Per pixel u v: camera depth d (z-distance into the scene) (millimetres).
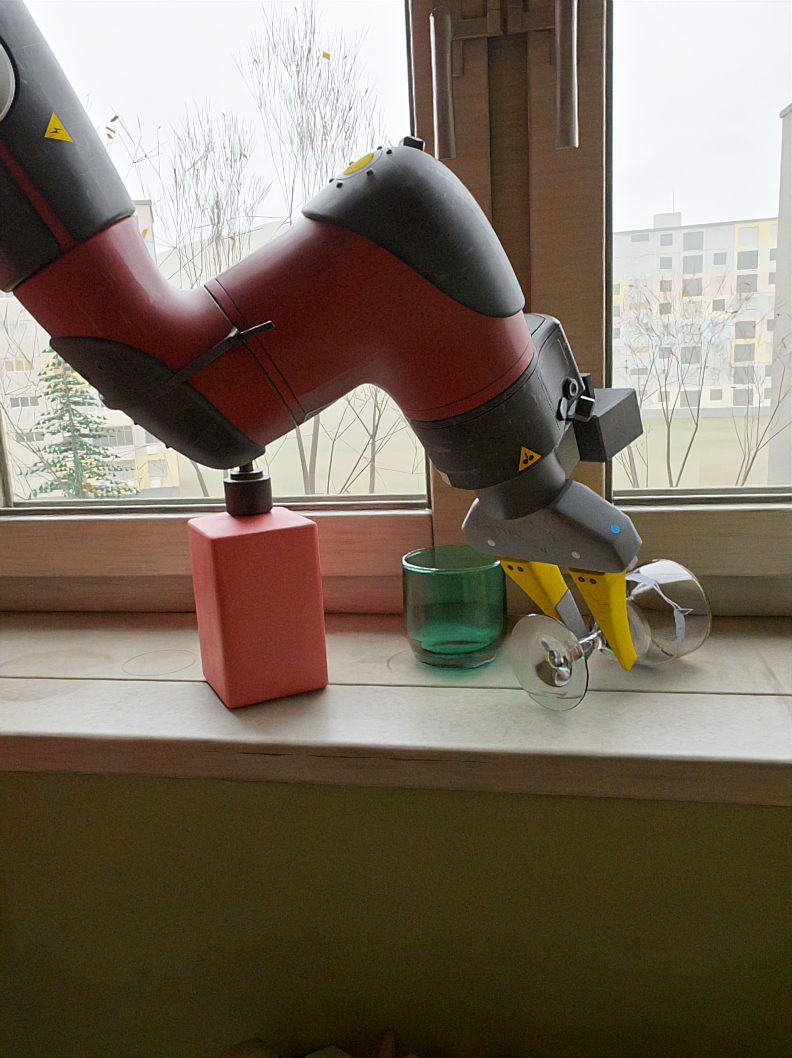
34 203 379
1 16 365
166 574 834
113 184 401
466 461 493
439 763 559
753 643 705
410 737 573
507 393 470
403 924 705
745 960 657
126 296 399
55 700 667
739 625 748
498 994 702
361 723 598
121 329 400
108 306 396
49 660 755
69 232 384
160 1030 773
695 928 659
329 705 630
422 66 696
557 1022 698
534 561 573
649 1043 687
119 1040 784
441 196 423
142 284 406
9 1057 811
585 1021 693
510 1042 710
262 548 617
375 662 708
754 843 636
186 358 410
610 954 676
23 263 384
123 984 769
